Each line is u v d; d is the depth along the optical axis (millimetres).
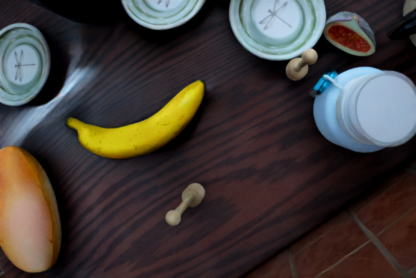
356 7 365
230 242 402
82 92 409
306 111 381
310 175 386
